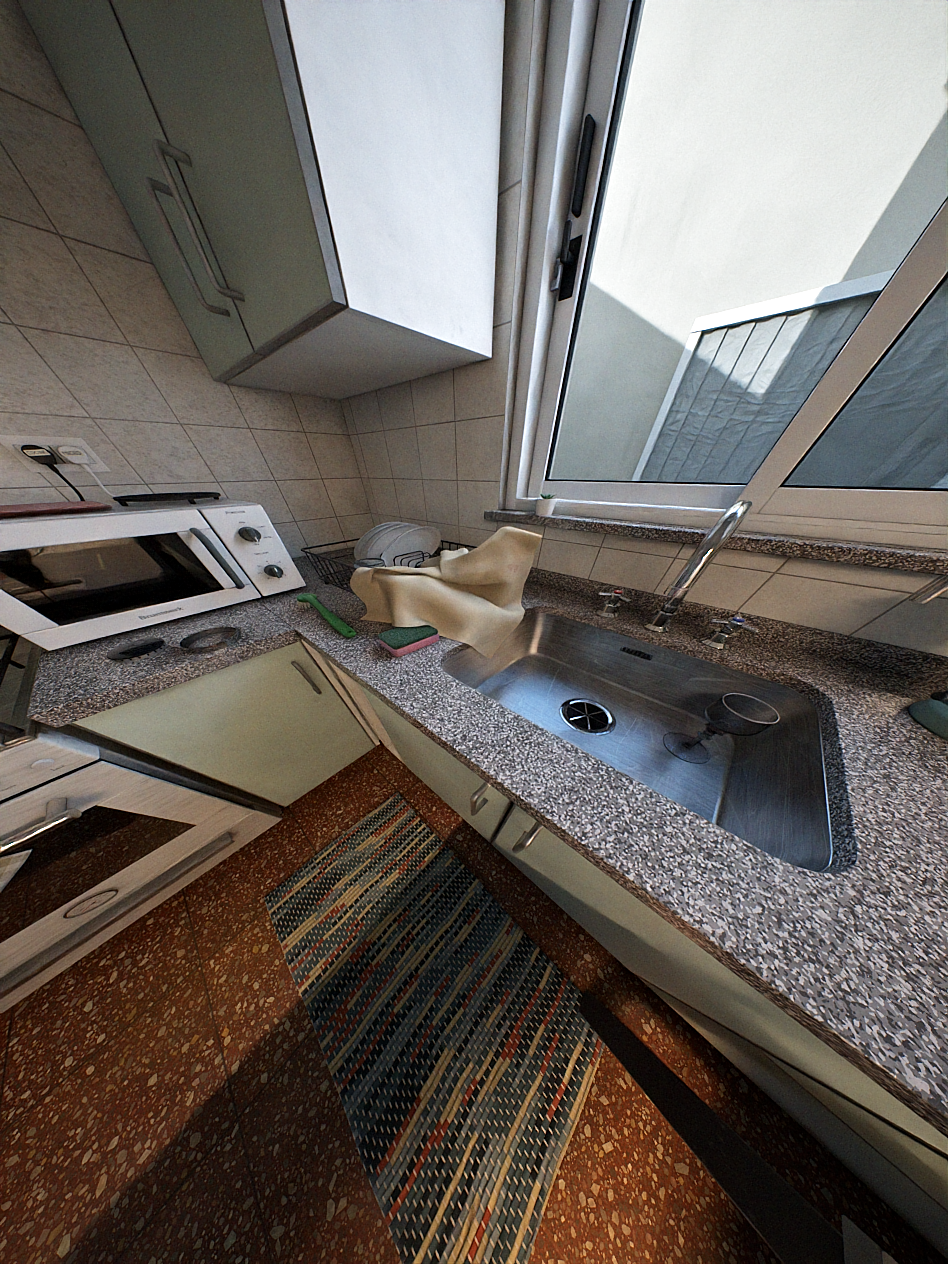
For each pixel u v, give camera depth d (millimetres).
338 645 506
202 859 681
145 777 504
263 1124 503
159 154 336
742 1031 338
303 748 800
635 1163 473
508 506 730
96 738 473
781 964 180
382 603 585
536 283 452
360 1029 582
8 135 410
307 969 651
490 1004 610
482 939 693
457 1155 476
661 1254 418
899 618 406
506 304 472
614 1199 450
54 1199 452
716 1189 455
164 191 386
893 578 388
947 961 180
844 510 400
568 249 436
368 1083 530
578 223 417
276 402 755
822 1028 164
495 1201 445
